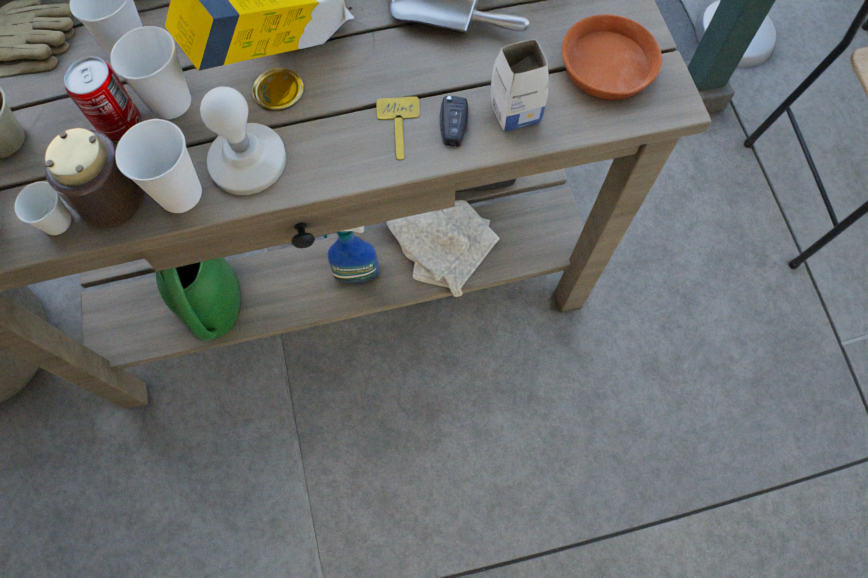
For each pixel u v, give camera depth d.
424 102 0.997
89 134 0.845
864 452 1.640
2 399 1.677
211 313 1.427
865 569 1.538
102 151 0.845
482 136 0.975
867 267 1.821
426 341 1.761
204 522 1.603
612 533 1.589
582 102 0.995
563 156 0.979
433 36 1.041
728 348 1.744
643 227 1.871
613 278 1.818
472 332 1.769
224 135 0.863
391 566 1.565
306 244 1.003
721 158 1.949
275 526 1.600
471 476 1.638
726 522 1.588
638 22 1.049
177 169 0.844
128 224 0.931
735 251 1.843
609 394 1.706
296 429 1.685
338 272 1.520
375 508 1.614
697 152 1.957
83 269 1.015
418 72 1.017
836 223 1.643
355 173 0.955
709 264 1.830
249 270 1.594
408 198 1.015
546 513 1.605
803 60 2.078
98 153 0.837
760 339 1.752
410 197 1.013
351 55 1.030
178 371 1.739
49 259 0.914
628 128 0.978
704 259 1.835
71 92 0.876
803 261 1.780
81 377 1.411
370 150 0.968
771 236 1.858
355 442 1.671
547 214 1.637
